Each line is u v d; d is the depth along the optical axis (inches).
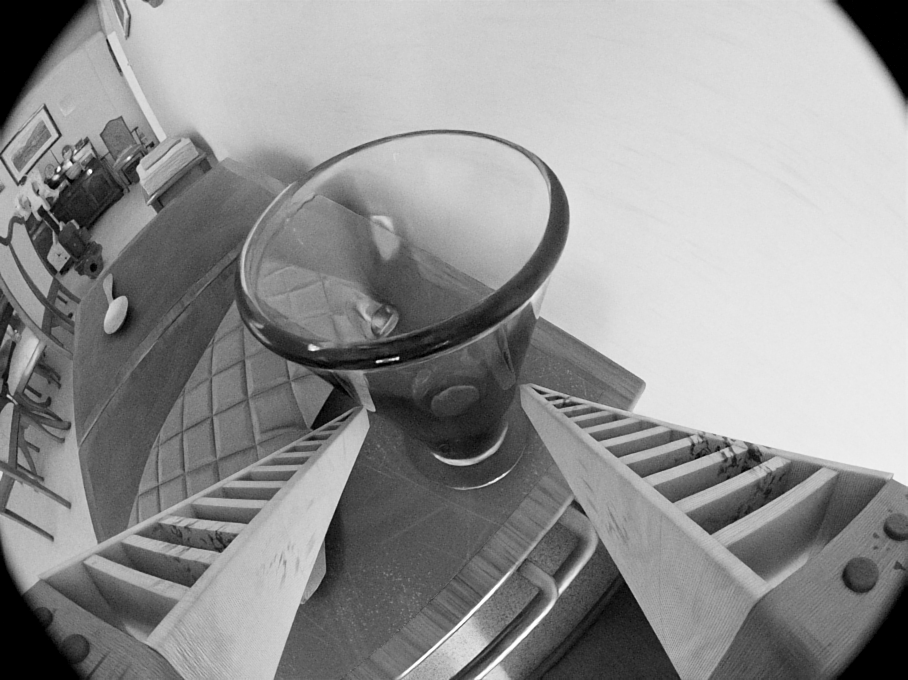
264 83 15.19
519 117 8.36
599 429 2.64
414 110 10.63
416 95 9.98
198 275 12.74
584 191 8.88
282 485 2.25
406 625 5.75
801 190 4.32
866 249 3.62
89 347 12.14
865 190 3.00
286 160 21.70
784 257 5.60
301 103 14.63
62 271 89.91
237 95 18.75
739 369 8.78
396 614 5.88
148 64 31.60
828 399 6.33
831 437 6.73
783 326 6.65
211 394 8.03
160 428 8.91
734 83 3.97
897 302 3.33
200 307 11.57
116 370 10.74
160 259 14.49
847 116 2.48
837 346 5.41
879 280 3.61
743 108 4.22
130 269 15.03
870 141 2.33
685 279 8.42
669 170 6.59
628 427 2.63
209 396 8.01
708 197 6.30
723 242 6.76
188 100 28.80
